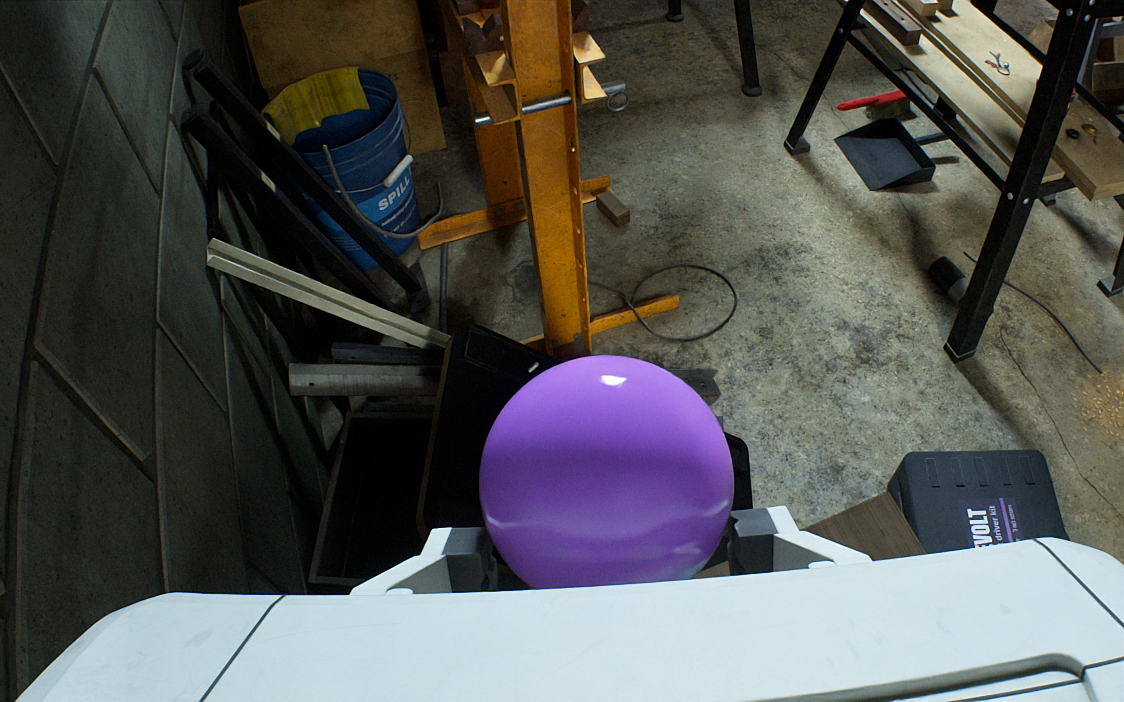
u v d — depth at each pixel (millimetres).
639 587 136
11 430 394
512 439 162
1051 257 1770
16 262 449
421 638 120
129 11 825
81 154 606
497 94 1066
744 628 120
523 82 1059
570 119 1116
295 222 1203
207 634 119
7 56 476
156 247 785
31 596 360
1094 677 97
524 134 1084
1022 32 2455
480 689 107
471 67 1112
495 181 1723
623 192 1865
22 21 508
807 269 1721
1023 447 1446
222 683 106
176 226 866
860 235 1792
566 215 1300
